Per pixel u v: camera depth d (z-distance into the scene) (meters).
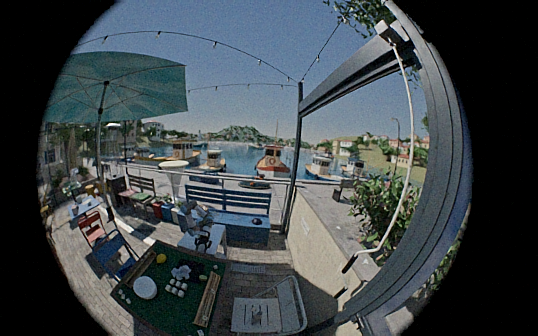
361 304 0.195
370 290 0.207
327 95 0.887
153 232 1.668
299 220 1.666
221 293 0.538
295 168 1.906
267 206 2.152
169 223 2.068
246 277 1.257
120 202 1.963
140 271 0.455
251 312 0.547
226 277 0.681
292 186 1.971
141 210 2.167
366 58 0.298
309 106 1.330
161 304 0.303
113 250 0.477
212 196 2.150
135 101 1.015
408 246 0.142
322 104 1.025
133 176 2.163
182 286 0.488
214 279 0.639
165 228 1.888
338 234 0.785
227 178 2.241
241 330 0.371
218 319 0.339
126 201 2.194
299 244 1.482
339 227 0.875
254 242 1.911
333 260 0.702
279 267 1.445
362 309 0.169
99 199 1.726
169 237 1.698
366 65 0.325
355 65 0.409
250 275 1.295
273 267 1.447
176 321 0.234
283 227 2.202
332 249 0.767
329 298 0.518
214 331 0.249
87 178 1.984
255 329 0.387
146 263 0.554
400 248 0.180
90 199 0.813
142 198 1.926
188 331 0.197
